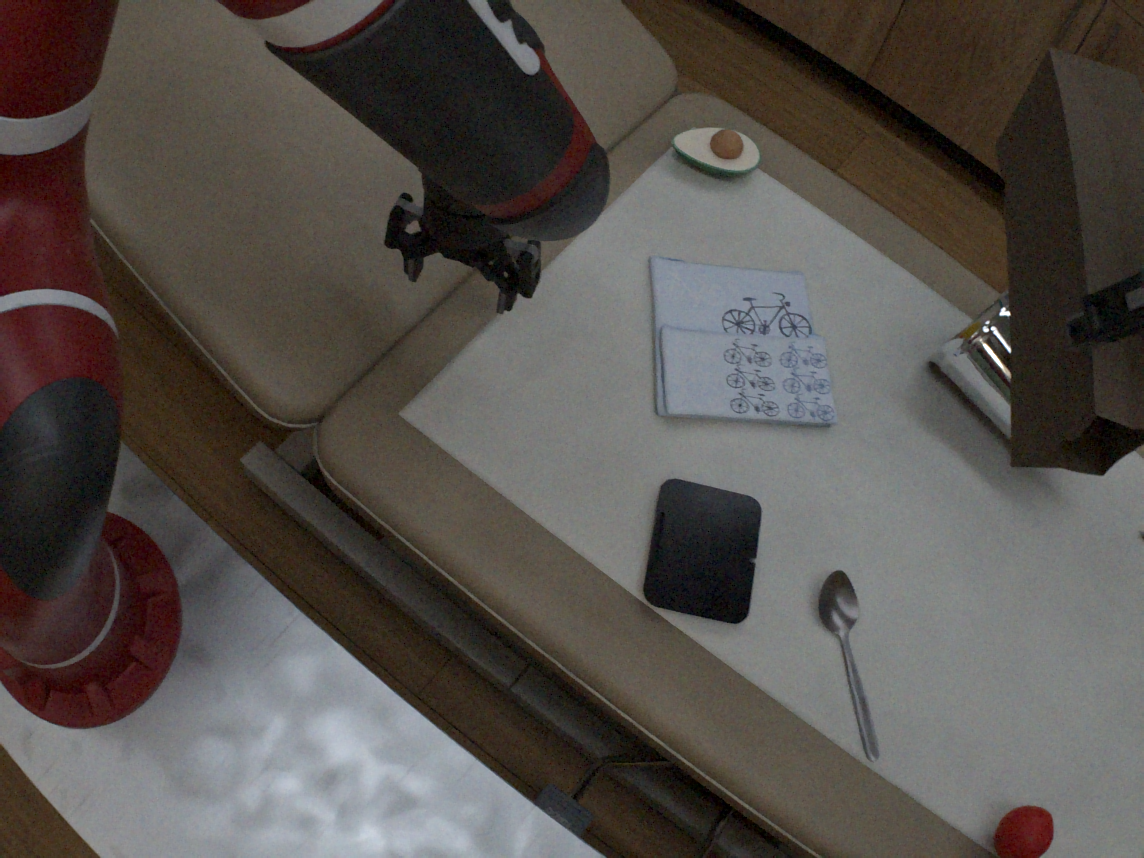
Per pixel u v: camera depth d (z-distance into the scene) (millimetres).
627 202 1097
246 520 1561
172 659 795
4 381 495
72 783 731
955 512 977
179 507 865
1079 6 1573
